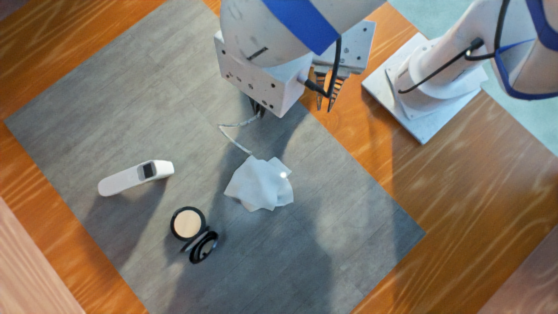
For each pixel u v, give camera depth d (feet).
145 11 2.121
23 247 1.716
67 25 2.092
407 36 2.106
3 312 1.354
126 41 2.070
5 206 1.833
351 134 1.962
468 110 2.004
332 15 0.650
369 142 1.953
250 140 1.943
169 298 1.753
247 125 1.963
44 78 2.014
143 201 1.860
